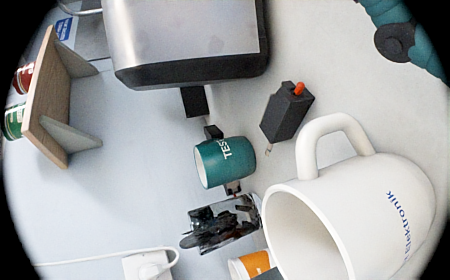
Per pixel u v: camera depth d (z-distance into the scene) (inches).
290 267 5.37
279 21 8.17
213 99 18.98
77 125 20.49
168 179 19.55
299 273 5.22
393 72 4.67
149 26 6.74
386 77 4.88
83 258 13.52
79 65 22.37
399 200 3.66
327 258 5.53
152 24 6.75
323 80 6.92
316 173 4.28
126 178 18.80
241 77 9.05
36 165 17.46
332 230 3.17
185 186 19.52
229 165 12.53
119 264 15.17
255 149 13.22
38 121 14.00
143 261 14.51
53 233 15.06
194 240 11.51
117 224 16.66
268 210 5.58
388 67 4.76
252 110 12.35
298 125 8.58
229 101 15.43
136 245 16.16
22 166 17.03
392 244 3.26
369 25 4.88
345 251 2.99
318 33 6.55
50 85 17.12
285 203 5.77
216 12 7.39
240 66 8.55
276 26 8.43
